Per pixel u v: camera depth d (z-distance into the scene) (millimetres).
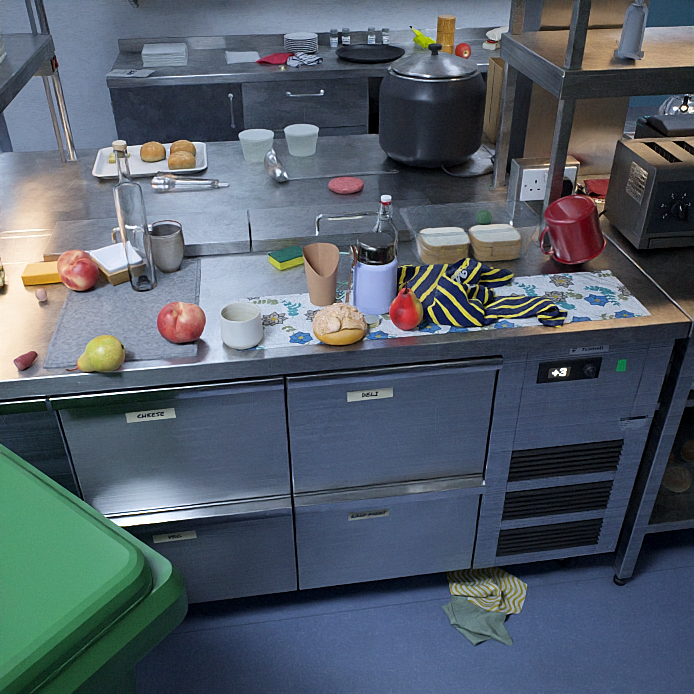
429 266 1690
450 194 2162
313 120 3579
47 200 2135
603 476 1839
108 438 1545
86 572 897
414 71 2190
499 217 2023
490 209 2069
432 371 1533
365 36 3911
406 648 1928
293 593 2073
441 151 2257
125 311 1601
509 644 1931
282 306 1623
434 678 1857
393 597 2061
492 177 2276
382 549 1865
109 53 3789
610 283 1706
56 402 1437
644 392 1702
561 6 2005
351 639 1951
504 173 2174
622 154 1864
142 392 1454
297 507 1691
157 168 2344
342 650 1924
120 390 1454
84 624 853
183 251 1732
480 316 1537
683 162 1740
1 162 2404
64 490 1084
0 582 885
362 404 1597
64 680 844
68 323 1561
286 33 3855
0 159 2428
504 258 1800
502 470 1773
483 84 2261
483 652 1917
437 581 2106
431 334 1528
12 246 1882
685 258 1813
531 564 2156
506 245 1781
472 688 1834
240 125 3540
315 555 1840
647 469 1855
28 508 986
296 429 1608
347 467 1692
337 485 1719
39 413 1485
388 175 2293
